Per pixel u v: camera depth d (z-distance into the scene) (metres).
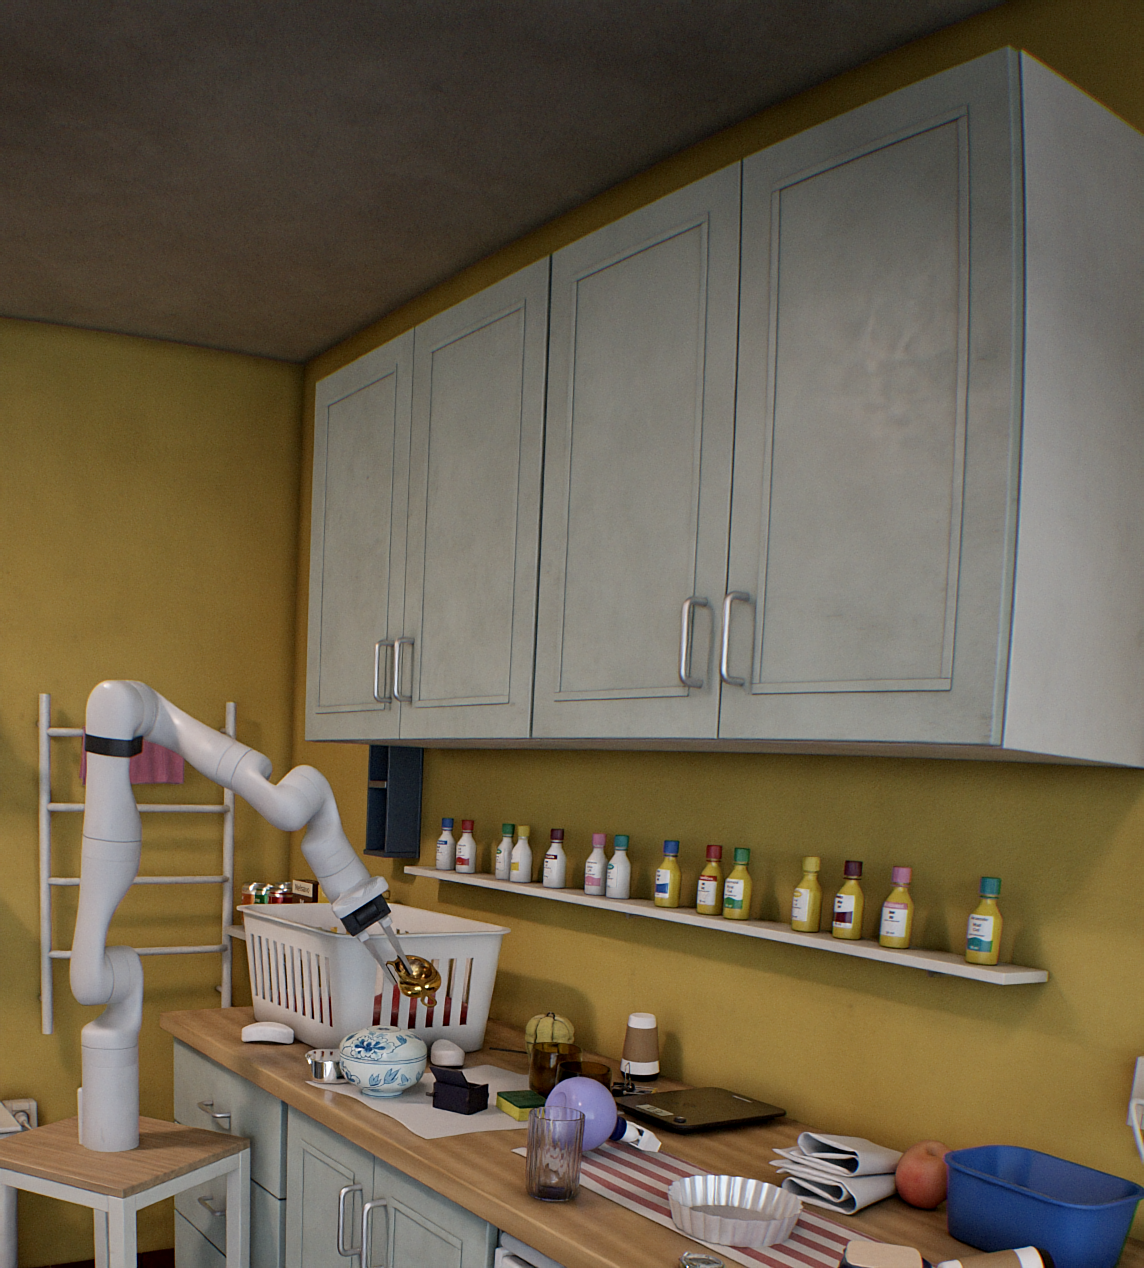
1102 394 1.163
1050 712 1.206
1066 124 1.072
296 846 3.367
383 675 2.222
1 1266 2.885
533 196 2.082
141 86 1.710
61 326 2.824
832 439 1.301
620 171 1.957
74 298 2.643
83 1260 3.364
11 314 2.736
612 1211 1.442
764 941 1.900
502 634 1.893
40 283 2.545
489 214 2.171
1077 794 1.416
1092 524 1.189
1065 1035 1.458
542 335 1.735
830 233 1.259
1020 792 1.485
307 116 1.813
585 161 1.930
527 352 1.771
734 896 1.856
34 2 1.457
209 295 2.634
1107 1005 1.404
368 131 1.861
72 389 2.873
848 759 1.725
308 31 1.556
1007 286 1.081
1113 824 1.377
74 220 2.217
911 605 1.237
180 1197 2.550
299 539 3.223
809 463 1.334
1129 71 1.186
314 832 1.865
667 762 2.060
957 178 1.105
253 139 1.895
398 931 2.908
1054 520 1.157
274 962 2.319
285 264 2.450
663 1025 2.122
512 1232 1.442
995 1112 1.555
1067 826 1.432
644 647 1.611
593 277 1.622
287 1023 2.313
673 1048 2.103
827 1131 1.814
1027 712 1.187
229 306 2.704
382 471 2.176
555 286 1.697
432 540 2.047
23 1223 3.261
